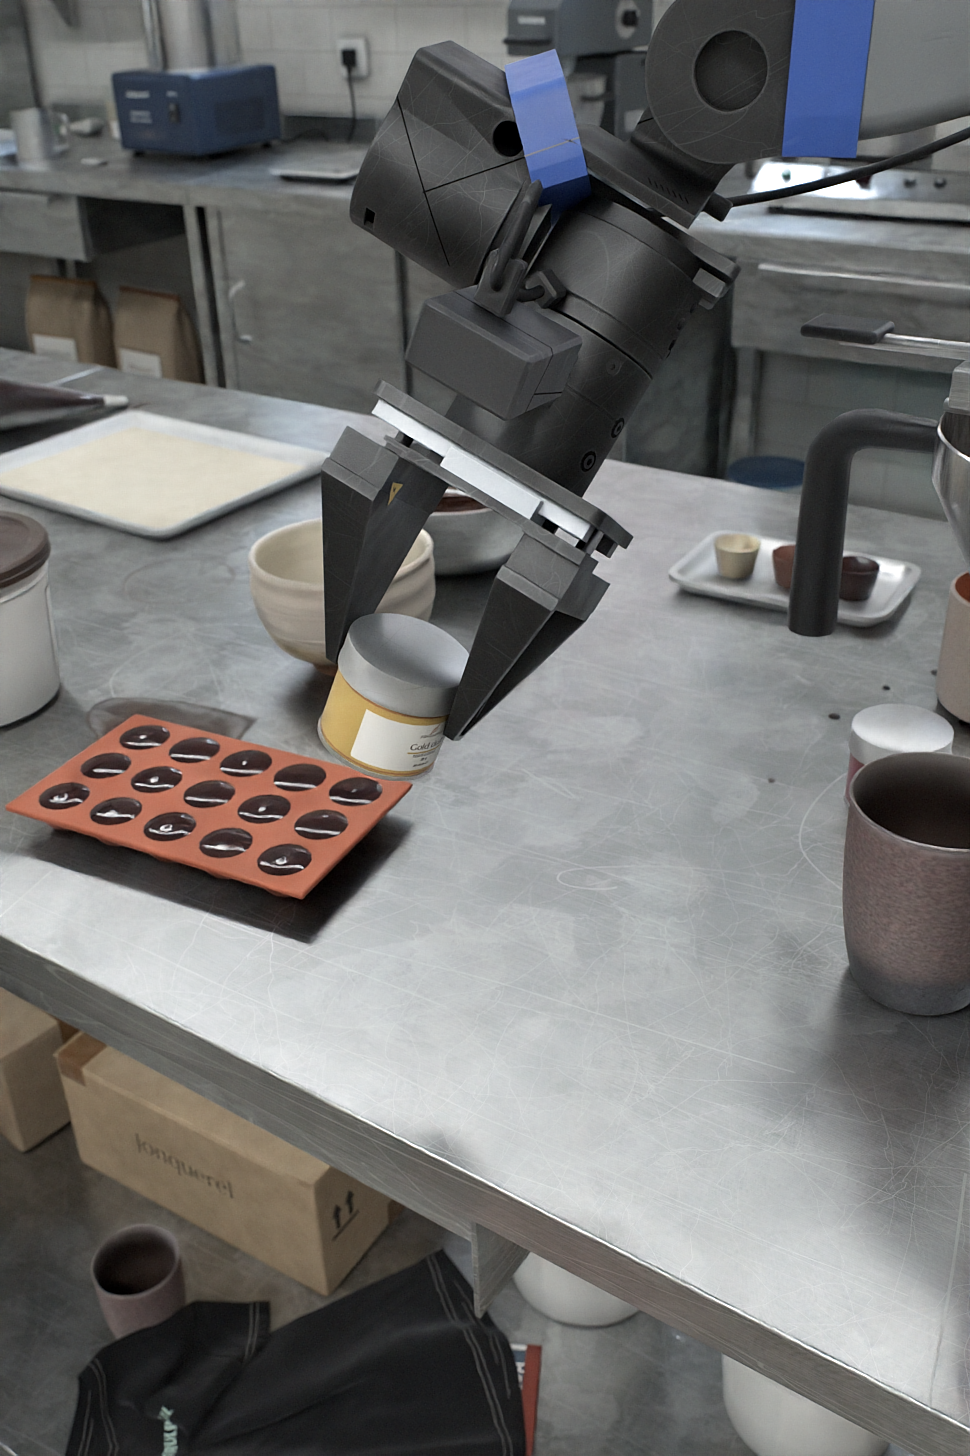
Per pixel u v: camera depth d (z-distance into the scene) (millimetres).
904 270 2151
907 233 2199
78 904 720
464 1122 579
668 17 447
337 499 520
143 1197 1434
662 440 2899
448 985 655
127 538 1165
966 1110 576
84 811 762
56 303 3786
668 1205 538
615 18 2652
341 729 559
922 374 2900
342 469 513
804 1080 594
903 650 941
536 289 481
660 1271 512
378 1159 592
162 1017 643
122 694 921
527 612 499
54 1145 1501
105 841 756
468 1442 1163
